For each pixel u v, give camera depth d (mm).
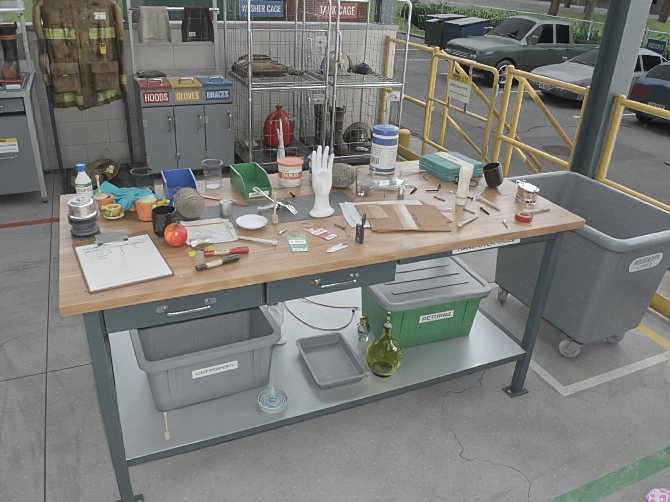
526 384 2501
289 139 5157
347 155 4962
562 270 2572
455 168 2325
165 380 1836
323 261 1647
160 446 1767
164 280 1503
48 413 2182
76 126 4641
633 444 2188
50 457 1986
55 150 4655
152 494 1876
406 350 2296
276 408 1925
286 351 2250
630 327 2682
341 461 2056
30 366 2429
